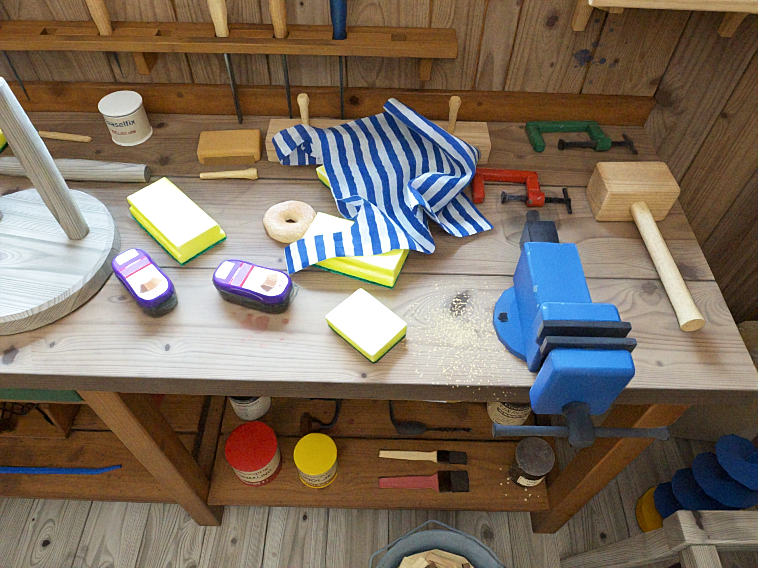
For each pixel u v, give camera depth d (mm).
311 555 1388
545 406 641
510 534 1428
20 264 782
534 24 945
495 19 939
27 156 685
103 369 724
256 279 770
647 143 1049
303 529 1426
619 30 949
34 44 906
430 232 891
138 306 789
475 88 1046
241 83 1047
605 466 1032
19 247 802
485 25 949
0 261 784
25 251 797
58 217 770
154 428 976
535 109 1055
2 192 931
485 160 990
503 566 1119
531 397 664
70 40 903
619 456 991
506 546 1409
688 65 1000
